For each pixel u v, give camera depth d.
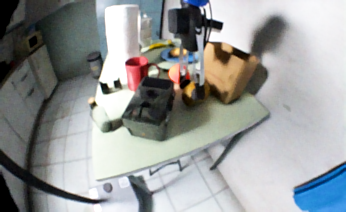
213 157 0.996
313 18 0.192
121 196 0.532
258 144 0.542
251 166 0.604
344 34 0.118
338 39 0.145
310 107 0.295
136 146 0.252
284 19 0.287
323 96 0.245
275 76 0.401
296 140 0.357
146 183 0.763
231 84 0.359
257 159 0.558
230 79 0.354
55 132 0.742
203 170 0.931
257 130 0.537
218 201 0.750
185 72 0.328
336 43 0.157
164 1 1.275
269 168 0.488
